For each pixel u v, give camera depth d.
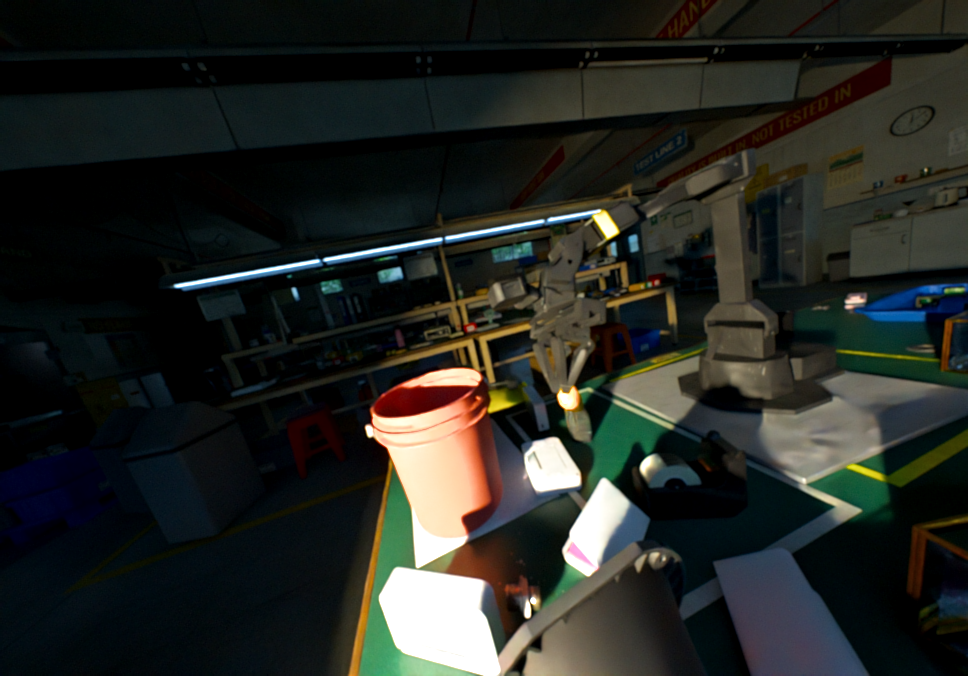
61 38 1.662
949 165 3.153
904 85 3.268
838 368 0.499
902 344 0.562
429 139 2.772
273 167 3.330
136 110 1.379
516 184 5.678
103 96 1.335
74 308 4.572
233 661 0.887
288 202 4.250
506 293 0.331
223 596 1.136
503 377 3.176
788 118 4.256
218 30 1.807
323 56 1.444
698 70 2.168
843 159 3.857
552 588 0.265
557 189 6.598
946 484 0.277
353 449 2.216
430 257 2.657
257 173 3.373
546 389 2.528
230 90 1.454
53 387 3.750
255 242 5.536
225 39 1.867
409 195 4.863
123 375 5.023
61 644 1.089
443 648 0.223
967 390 0.385
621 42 1.835
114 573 1.423
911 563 0.177
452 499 0.328
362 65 1.544
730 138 5.011
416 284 7.523
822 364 0.496
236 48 1.338
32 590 1.439
